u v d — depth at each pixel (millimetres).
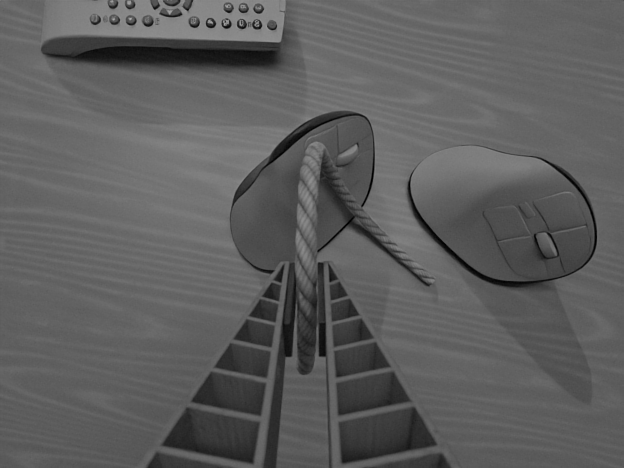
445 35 279
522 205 215
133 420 238
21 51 262
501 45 281
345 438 74
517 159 215
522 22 284
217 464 65
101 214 252
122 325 244
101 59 264
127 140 258
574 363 256
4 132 255
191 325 247
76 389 239
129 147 258
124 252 250
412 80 274
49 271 246
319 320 103
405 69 275
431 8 281
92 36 240
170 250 251
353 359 93
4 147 254
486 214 230
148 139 259
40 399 237
